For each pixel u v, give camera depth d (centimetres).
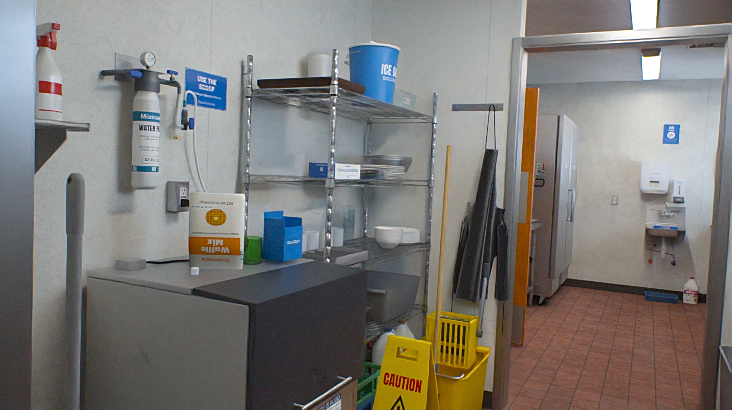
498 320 318.9
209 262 186.1
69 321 91.9
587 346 454.4
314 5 292.4
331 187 225.0
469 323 288.8
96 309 173.8
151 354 163.7
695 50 510.0
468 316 304.4
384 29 347.4
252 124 253.1
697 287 636.0
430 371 241.1
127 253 196.2
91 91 179.8
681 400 348.7
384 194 350.2
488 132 320.2
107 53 184.2
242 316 148.4
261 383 150.8
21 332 67.7
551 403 335.0
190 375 157.1
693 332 512.6
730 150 267.3
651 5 365.8
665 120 659.1
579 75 654.5
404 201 344.3
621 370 399.7
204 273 178.2
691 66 578.7
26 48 66.1
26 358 68.4
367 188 350.1
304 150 292.4
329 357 183.3
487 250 314.8
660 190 653.7
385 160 311.9
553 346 450.3
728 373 237.3
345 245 307.5
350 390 203.2
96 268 185.5
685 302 641.1
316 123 301.3
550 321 529.8
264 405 152.6
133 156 188.7
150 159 188.8
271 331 153.4
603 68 608.3
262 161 261.3
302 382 169.4
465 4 324.3
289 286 168.6
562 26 450.1
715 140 637.3
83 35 176.1
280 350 157.9
